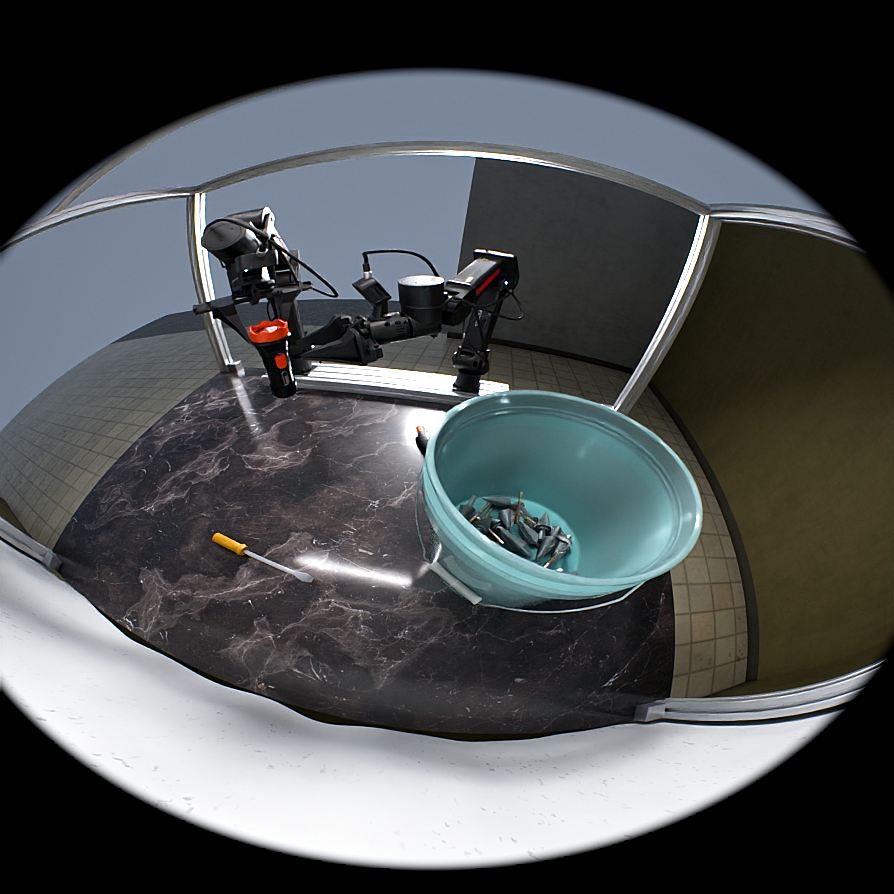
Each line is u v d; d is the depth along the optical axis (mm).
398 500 570
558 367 2751
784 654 510
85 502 458
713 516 1499
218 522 492
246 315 3738
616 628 396
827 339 541
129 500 490
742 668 702
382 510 551
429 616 413
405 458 651
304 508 538
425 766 150
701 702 186
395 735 243
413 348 2757
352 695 304
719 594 1089
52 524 981
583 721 267
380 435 699
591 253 1873
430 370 2428
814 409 785
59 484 1208
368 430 709
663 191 219
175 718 104
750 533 1208
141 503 491
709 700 185
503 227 1833
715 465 1685
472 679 338
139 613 324
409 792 88
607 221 1504
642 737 168
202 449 624
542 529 492
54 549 342
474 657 366
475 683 333
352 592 432
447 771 140
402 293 357
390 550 493
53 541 906
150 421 1763
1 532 173
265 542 477
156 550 424
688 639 922
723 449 1617
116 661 158
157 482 538
